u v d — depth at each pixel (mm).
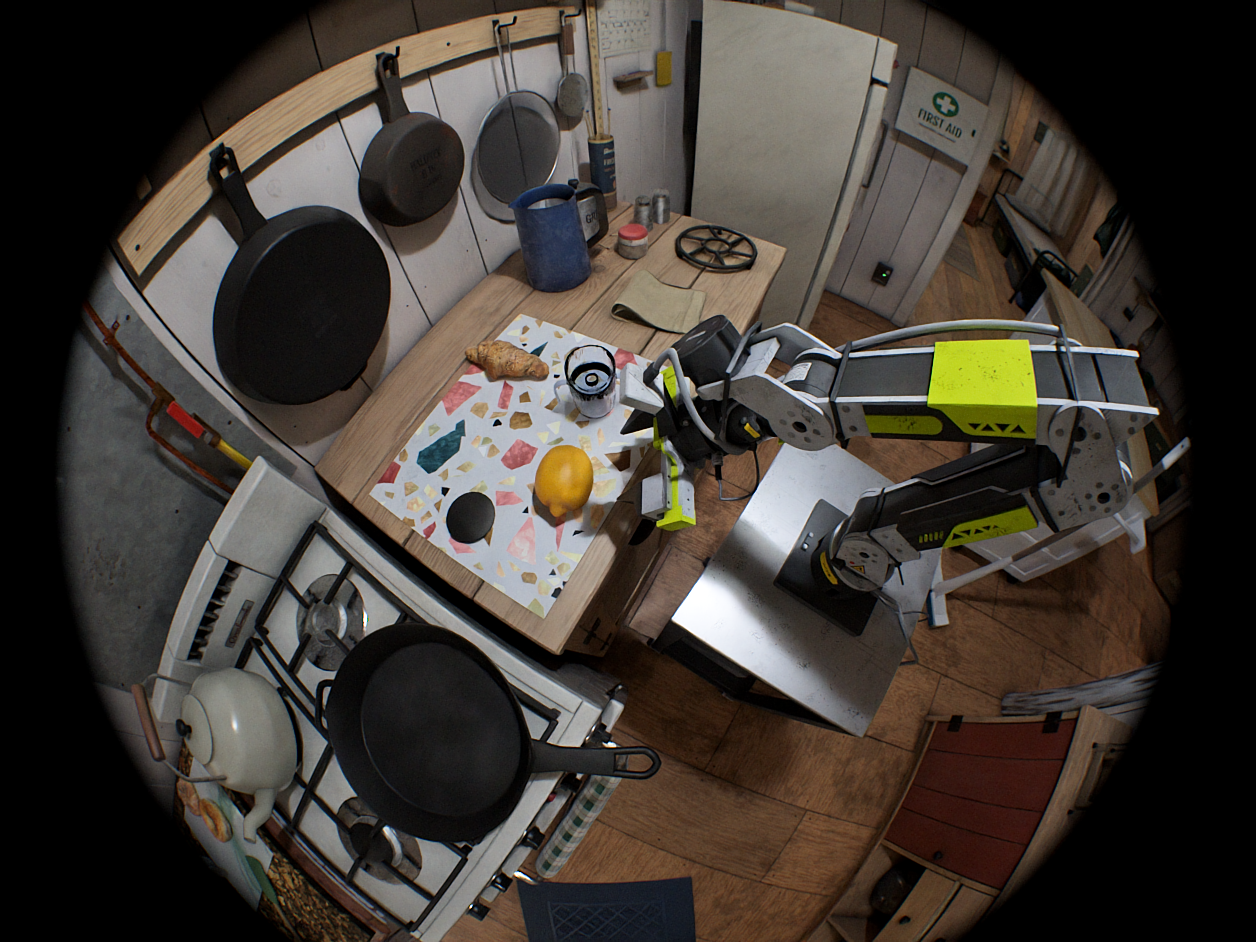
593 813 560
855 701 427
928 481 312
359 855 310
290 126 252
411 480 579
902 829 788
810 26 536
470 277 755
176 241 208
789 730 1144
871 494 390
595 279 763
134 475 260
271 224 315
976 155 900
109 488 216
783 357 335
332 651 459
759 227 1268
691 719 1185
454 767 370
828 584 458
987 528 238
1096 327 789
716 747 1138
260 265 313
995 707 1051
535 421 616
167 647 296
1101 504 138
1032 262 1785
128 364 199
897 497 350
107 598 210
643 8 578
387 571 509
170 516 337
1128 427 99
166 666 282
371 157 389
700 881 910
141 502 279
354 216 451
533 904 865
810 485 561
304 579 506
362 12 190
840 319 1946
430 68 370
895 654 448
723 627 483
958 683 1132
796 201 1102
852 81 639
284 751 332
